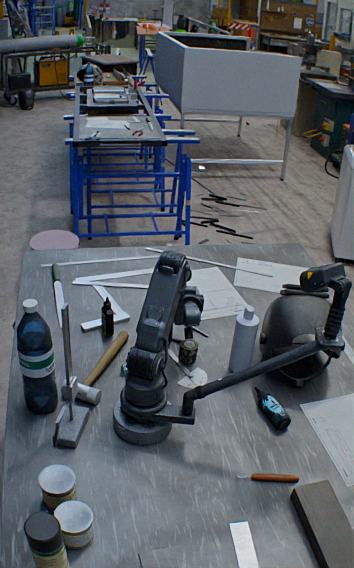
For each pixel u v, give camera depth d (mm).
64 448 1227
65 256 2000
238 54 4630
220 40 6043
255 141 6607
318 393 1444
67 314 1120
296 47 10169
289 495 1142
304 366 1542
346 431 1319
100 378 1450
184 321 1364
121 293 1812
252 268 2008
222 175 5442
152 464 1208
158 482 1163
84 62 6618
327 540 990
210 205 4752
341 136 5739
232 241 4198
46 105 7714
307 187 5353
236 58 4649
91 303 1751
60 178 5126
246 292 1866
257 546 1022
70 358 1186
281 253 2128
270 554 1004
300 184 5408
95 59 6391
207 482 1171
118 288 1837
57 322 1651
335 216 4153
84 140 3243
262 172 5619
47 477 1058
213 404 1392
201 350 1582
